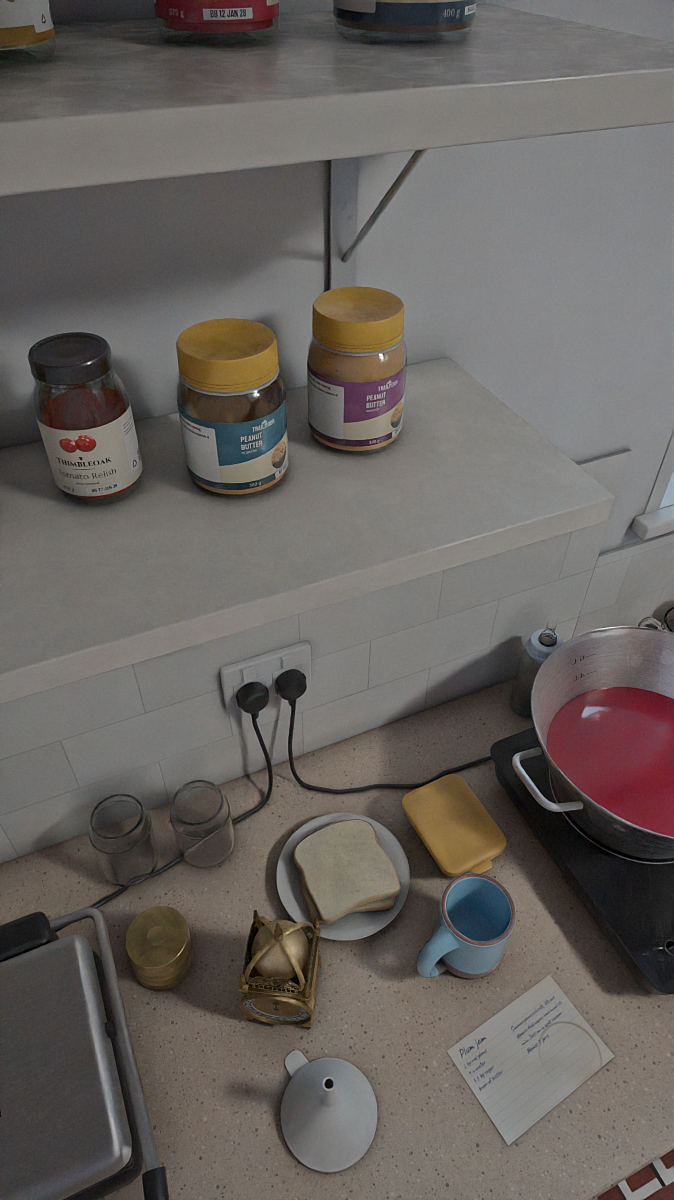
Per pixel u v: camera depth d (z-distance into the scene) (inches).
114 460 21.81
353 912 36.30
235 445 21.59
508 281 29.05
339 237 24.95
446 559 21.93
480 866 36.78
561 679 39.78
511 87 13.99
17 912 36.87
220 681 36.58
